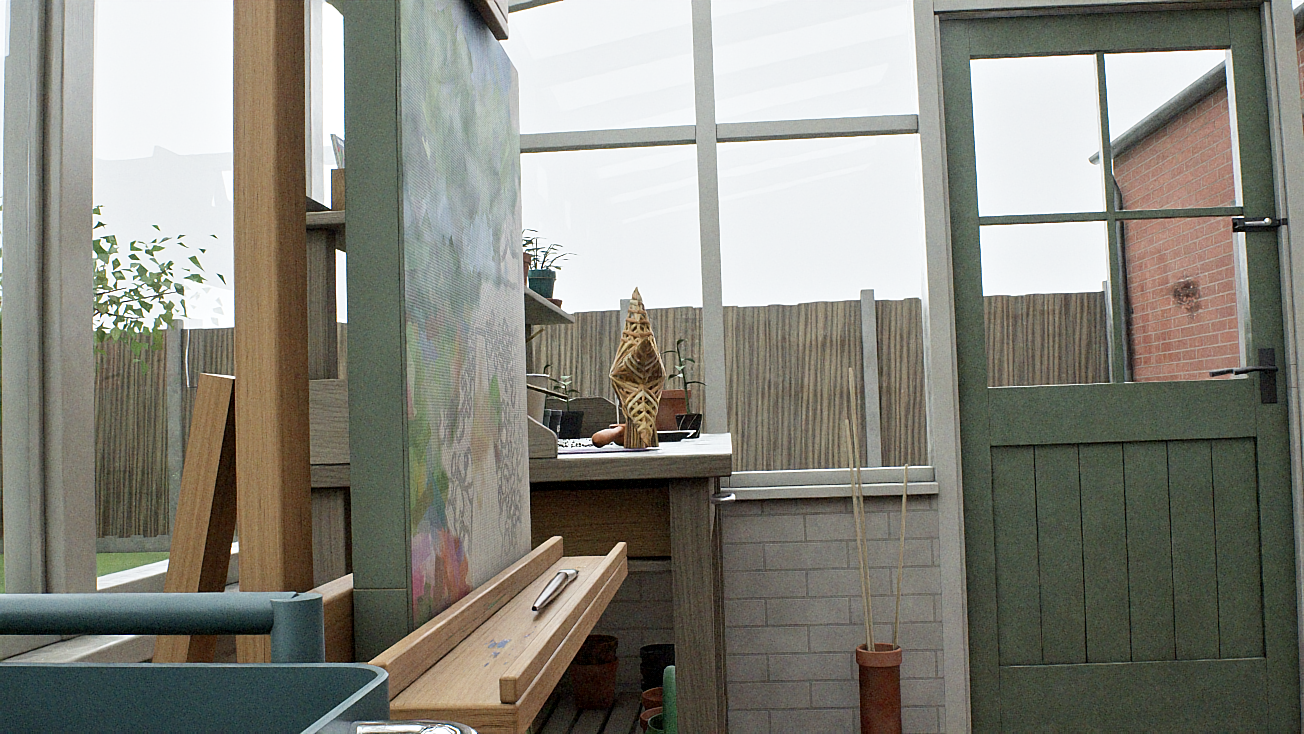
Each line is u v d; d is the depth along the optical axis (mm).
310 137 1670
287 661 434
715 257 2950
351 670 426
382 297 668
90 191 1069
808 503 2882
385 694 404
